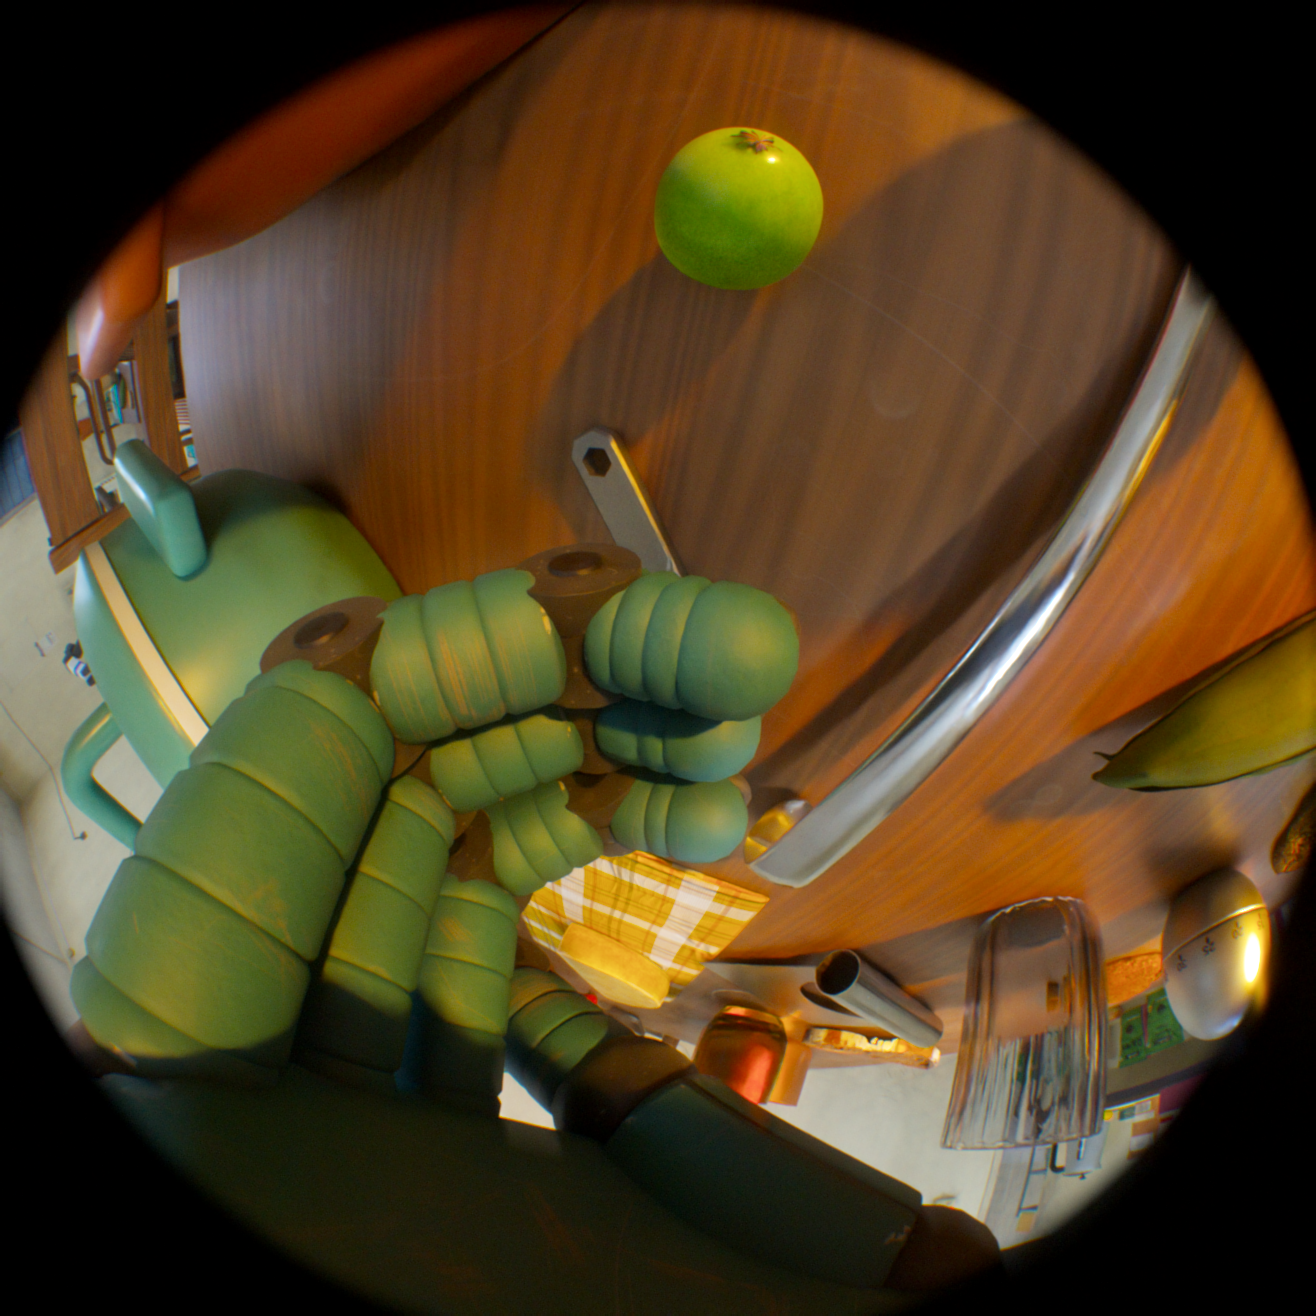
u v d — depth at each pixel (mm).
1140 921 105
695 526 99
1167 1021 397
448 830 52
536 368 87
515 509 114
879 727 111
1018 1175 1310
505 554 125
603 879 235
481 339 85
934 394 61
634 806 63
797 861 117
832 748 122
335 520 127
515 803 66
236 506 94
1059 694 82
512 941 57
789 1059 355
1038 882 119
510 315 79
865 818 102
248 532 94
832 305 59
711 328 70
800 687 114
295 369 106
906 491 75
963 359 55
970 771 106
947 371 57
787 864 119
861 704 109
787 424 77
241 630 87
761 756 135
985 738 98
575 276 70
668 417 85
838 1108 1494
